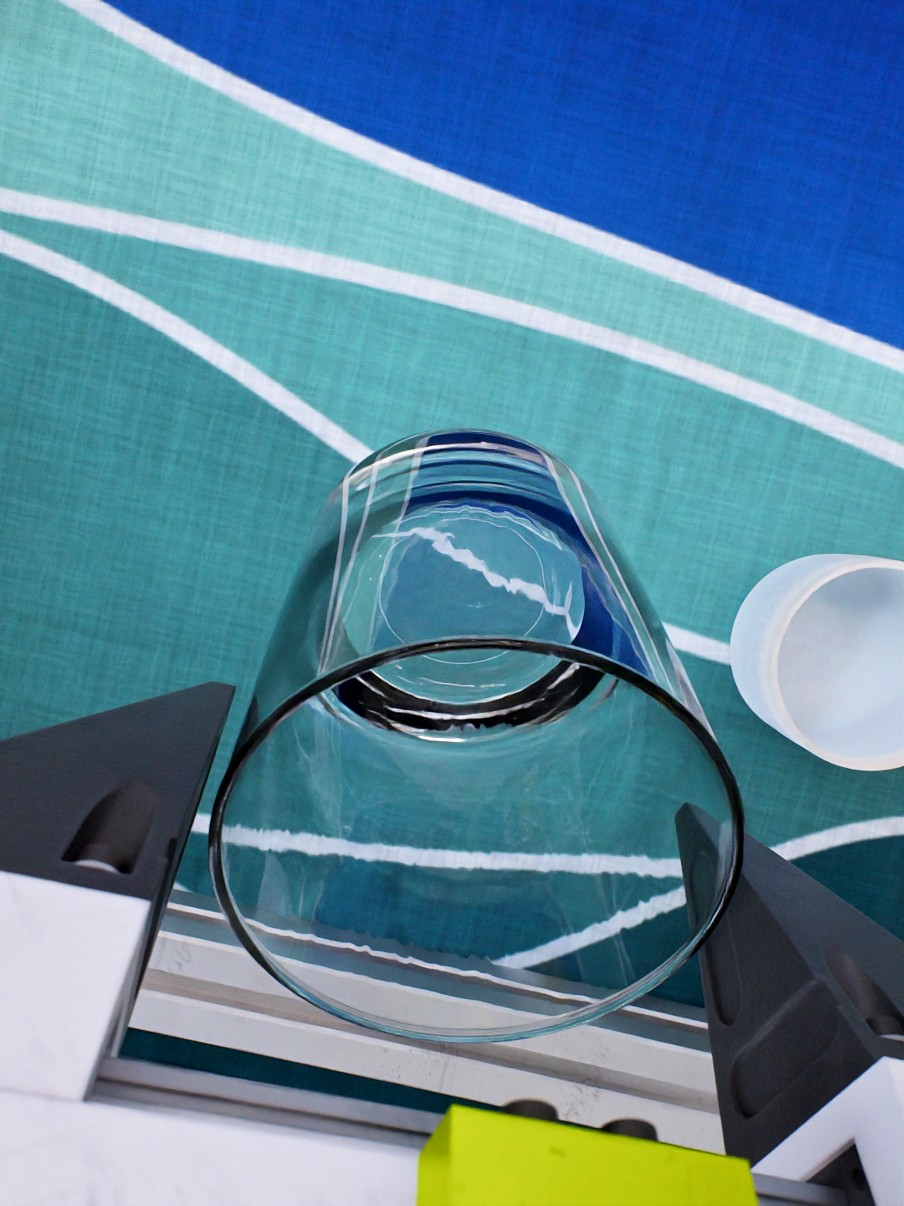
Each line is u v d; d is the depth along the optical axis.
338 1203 0.078
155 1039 0.392
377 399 0.370
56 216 0.359
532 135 0.363
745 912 0.146
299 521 0.374
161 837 0.109
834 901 0.151
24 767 0.114
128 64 0.355
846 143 0.368
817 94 0.366
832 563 0.329
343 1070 0.354
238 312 0.365
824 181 0.369
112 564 0.373
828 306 0.374
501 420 0.373
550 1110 0.082
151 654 0.377
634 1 0.360
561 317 0.370
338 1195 0.078
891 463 0.381
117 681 0.377
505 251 0.367
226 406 0.368
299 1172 0.079
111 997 0.086
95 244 0.361
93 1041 0.083
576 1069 0.365
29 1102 0.076
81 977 0.087
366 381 0.369
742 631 0.352
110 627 0.375
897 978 0.133
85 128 0.357
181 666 0.377
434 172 0.363
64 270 0.361
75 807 0.109
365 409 0.371
